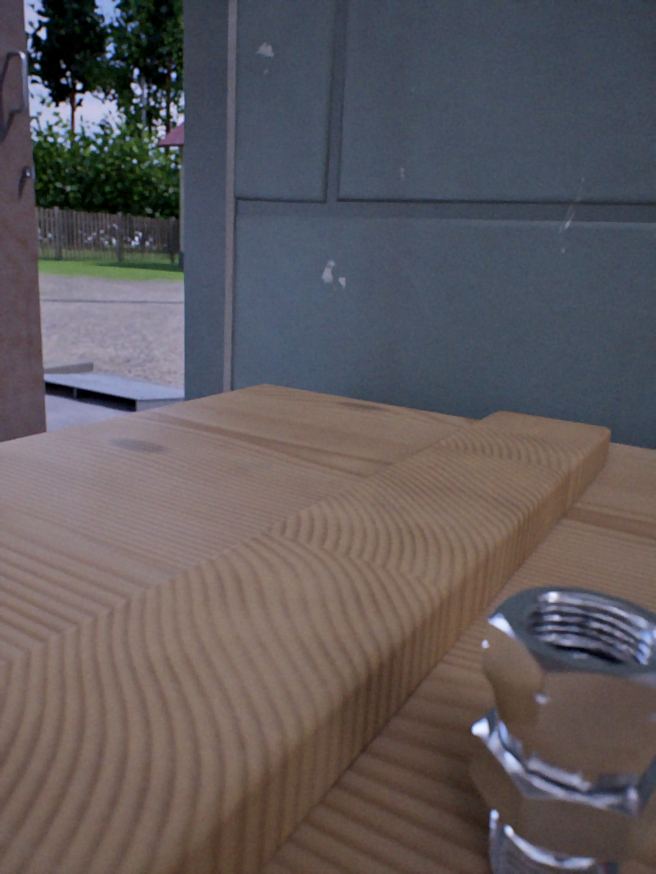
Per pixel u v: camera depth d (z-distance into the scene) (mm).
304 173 549
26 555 234
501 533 215
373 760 148
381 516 223
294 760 121
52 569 225
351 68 512
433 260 509
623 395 459
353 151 523
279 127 552
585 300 460
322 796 135
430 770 146
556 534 274
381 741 153
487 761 114
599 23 425
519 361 490
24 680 132
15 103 2213
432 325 519
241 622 156
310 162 544
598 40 427
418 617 164
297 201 558
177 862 97
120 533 255
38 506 276
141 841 98
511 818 108
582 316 463
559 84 442
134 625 153
